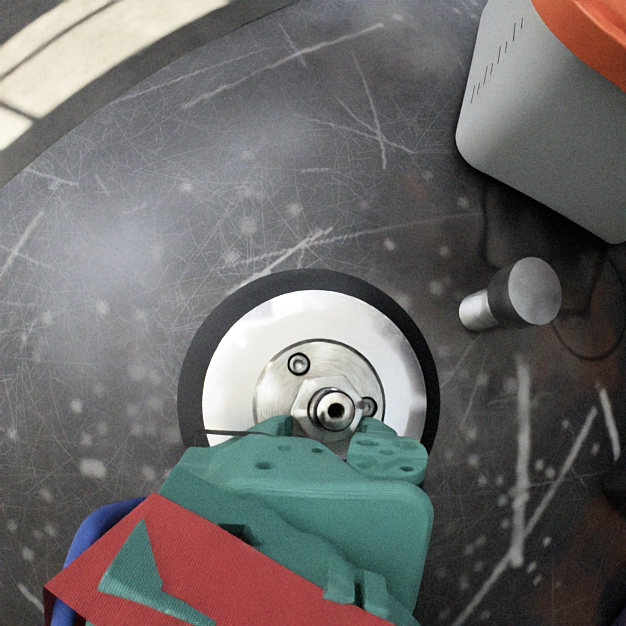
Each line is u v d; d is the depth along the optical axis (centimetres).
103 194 22.9
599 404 25.5
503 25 20.3
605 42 11.4
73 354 21.6
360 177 25.1
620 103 14.8
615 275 27.1
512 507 23.7
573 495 24.4
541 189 24.5
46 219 22.2
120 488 20.9
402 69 26.8
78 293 22.0
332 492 9.2
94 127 23.4
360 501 9.1
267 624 5.6
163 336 22.4
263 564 6.6
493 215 26.1
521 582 23.1
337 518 9.2
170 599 5.2
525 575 23.2
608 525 24.5
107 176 23.1
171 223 23.3
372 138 25.6
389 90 26.4
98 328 22.0
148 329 22.4
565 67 14.8
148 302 22.5
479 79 23.0
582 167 20.6
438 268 25.0
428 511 9.2
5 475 19.9
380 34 27.1
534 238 26.3
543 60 15.4
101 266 22.4
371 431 16.5
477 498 23.5
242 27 25.7
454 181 26.0
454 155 26.3
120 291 22.4
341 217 24.6
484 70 22.3
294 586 6.5
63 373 21.3
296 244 24.1
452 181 26.0
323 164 24.9
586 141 18.4
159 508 6.9
